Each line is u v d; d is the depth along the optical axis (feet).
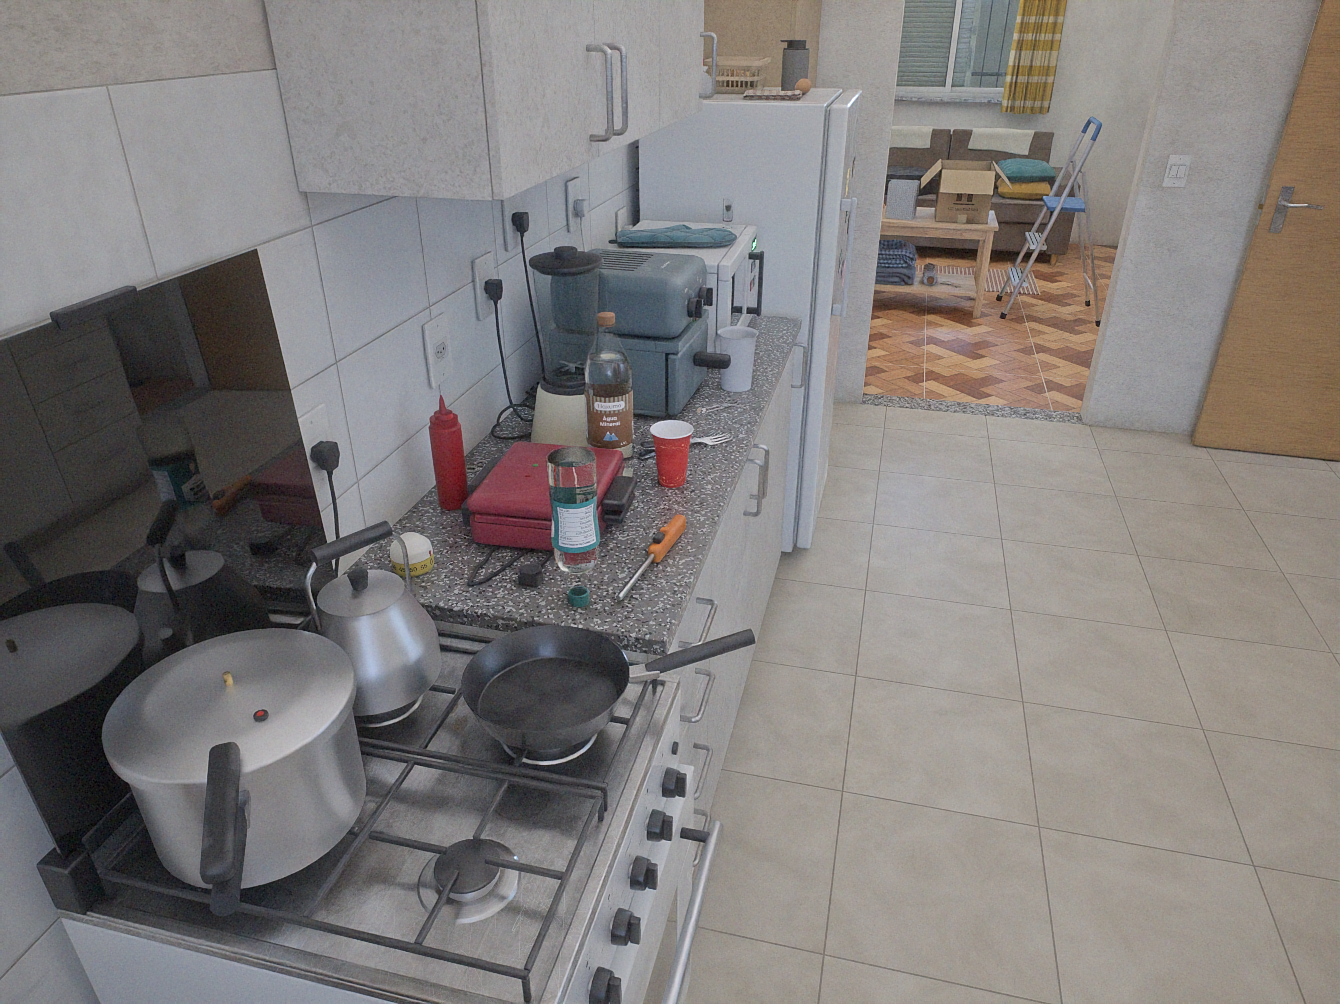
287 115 3.939
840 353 14.141
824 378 9.244
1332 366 12.089
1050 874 6.623
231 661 3.188
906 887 6.524
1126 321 12.929
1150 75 22.111
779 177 8.448
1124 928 6.235
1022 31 21.826
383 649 3.713
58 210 2.955
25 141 2.818
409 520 5.286
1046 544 10.683
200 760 2.807
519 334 6.718
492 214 6.048
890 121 12.488
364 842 3.384
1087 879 6.585
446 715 3.805
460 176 3.877
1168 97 11.593
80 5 2.968
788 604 9.606
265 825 2.949
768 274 8.884
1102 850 6.811
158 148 3.316
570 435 5.853
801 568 10.221
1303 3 10.840
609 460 5.290
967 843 6.867
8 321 2.833
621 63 4.851
